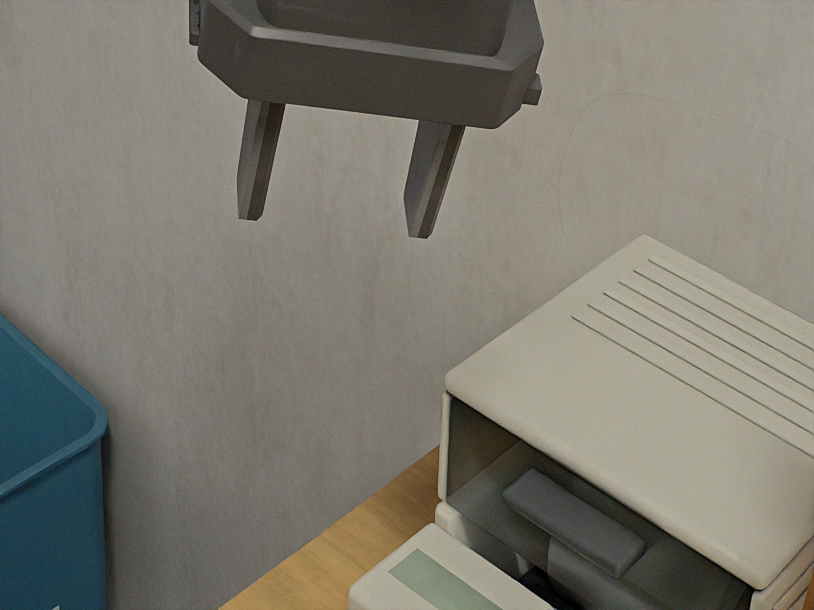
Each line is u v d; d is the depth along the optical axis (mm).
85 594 1537
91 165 1425
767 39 869
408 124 1105
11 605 1463
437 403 1178
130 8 1304
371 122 1132
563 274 1043
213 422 1411
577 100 986
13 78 1481
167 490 1510
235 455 1401
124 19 1315
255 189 559
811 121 865
